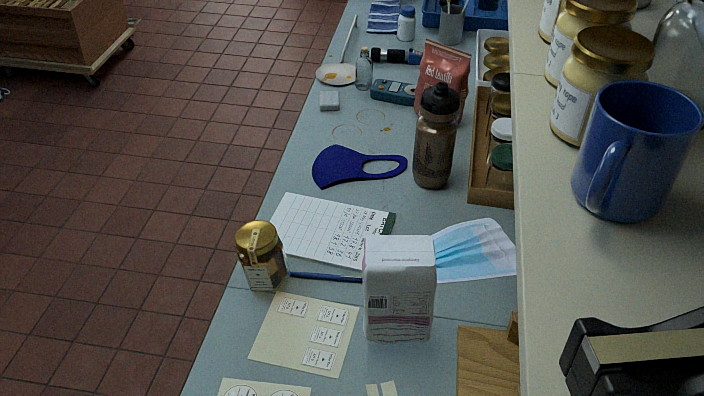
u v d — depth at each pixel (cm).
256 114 296.3
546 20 75.8
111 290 213.8
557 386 41.1
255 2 390.4
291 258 103.8
